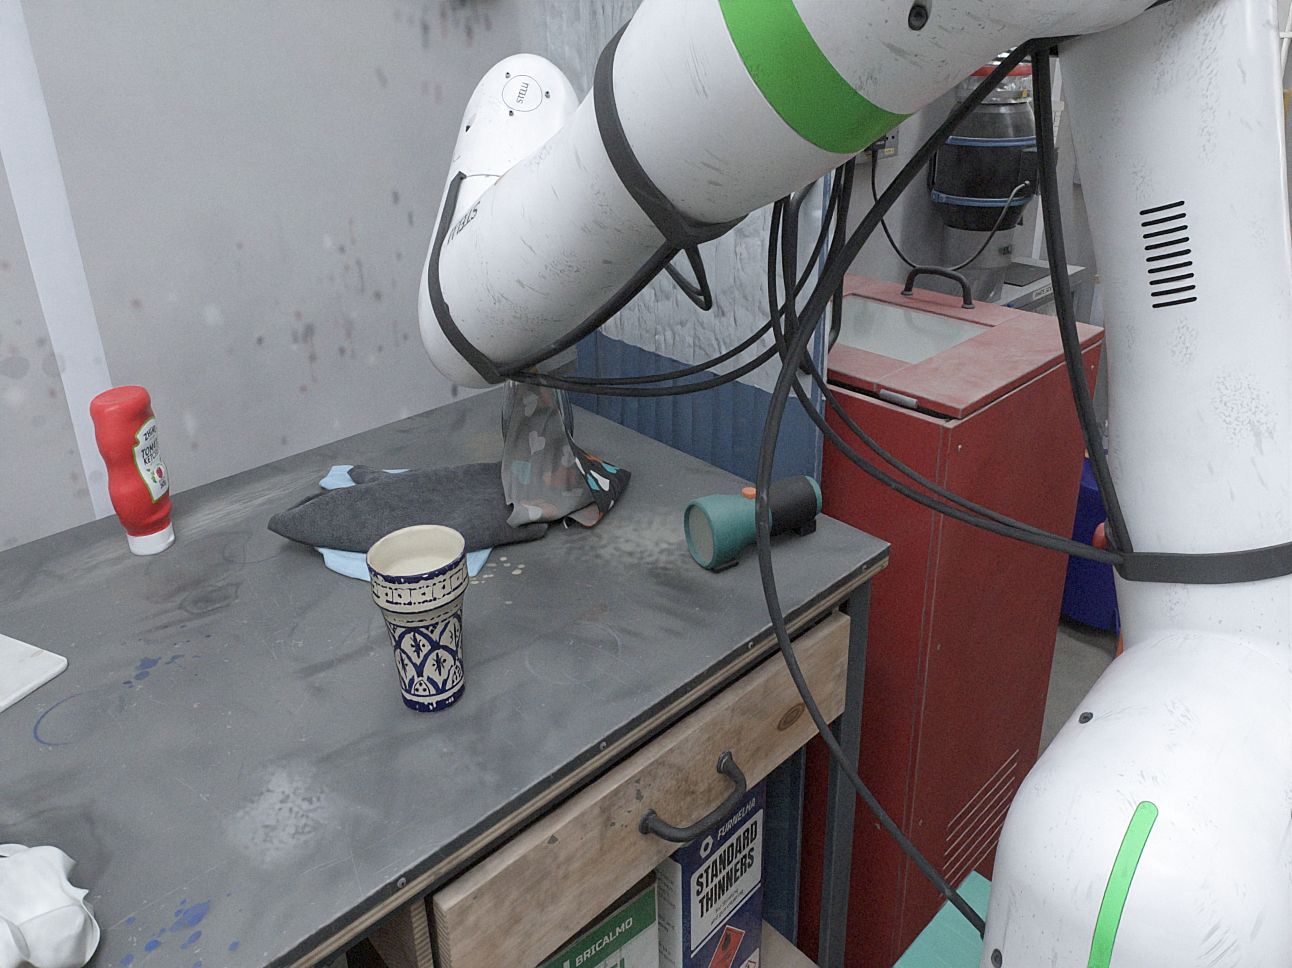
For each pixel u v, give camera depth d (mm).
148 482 971
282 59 1098
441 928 677
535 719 752
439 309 641
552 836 726
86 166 987
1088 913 385
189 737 743
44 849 599
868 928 1384
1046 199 487
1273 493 478
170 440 1116
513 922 719
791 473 1130
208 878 620
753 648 851
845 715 1052
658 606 890
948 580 1156
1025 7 354
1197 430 488
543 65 708
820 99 400
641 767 786
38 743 741
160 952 571
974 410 1092
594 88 485
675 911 1063
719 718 848
